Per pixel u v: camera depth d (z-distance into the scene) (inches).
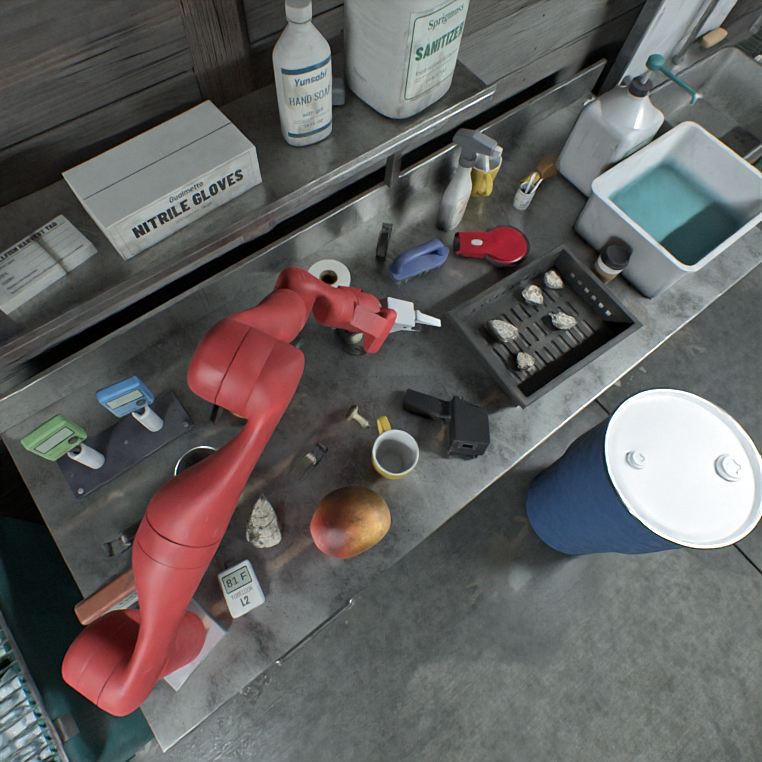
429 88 30.18
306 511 40.26
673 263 44.20
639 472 49.55
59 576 48.94
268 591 37.90
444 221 50.24
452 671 66.19
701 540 47.45
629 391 82.94
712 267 51.50
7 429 41.53
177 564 22.11
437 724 63.85
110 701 23.57
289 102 27.23
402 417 43.68
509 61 52.77
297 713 63.57
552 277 48.70
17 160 29.83
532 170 55.37
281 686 64.60
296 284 31.53
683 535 47.43
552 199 53.92
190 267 46.57
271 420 20.86
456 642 67.51
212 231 26.79
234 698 63.86
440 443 42.96
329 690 64.69
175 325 44.87
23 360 42.51
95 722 39.70
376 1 25.72
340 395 44.18
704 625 69.83
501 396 44.89
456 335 47.03
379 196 49.36
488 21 46.02
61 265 25.35
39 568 46.44
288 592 37.94
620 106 46.68
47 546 50.49
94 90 29.50
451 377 45.36
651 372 84.48
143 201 24.84
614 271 46.62
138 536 22.63
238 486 22.03
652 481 49.25
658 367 84.91
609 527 53.31
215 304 46.19
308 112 28.03
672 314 49.08
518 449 43.09
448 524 73.35
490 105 56.98
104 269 26.20
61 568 50.32
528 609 69.51
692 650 68.55
